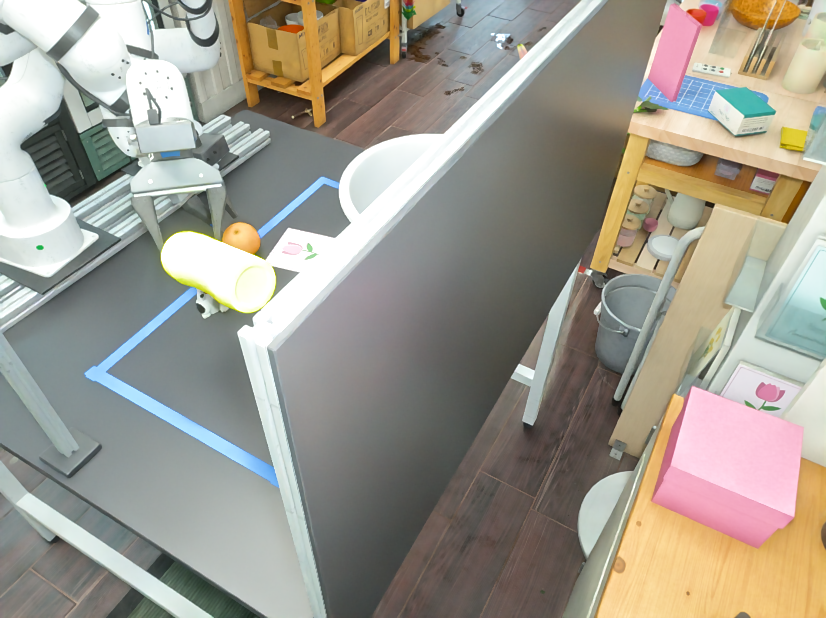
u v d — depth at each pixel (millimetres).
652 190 2246
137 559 1560
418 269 480
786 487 741
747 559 775
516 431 1838
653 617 726
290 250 1267
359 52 3142
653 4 921
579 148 844
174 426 978
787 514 718
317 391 402
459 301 612
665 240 2161
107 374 1044
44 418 858
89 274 1208
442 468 840
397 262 438
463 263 577
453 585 1531
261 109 3083
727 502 752
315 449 435
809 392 803
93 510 1645
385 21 3265
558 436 1829
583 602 953
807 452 865
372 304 427
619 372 1992
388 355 493
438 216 475
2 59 875
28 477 1706
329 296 367
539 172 700
